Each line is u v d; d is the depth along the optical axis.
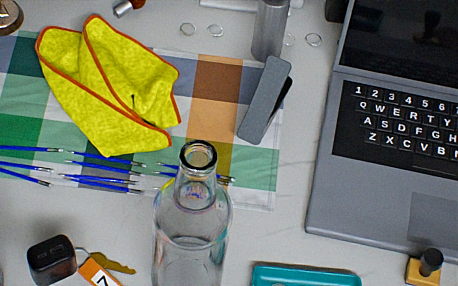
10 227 1.081
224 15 1.256
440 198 1.119
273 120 1.176
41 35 1.206
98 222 1.091
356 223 1.095
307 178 1.139
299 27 1.255
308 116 1.184
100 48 1.192
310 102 1.195
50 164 1.124
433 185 1.127
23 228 1.081
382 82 1.199
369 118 1.168
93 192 1.110
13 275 1.052
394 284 1.077
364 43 1.169
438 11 1.124
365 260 1.089
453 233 1.096
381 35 1.158
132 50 1.211
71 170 1.122
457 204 1.116
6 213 1.089
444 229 1.098
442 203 1.115
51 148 1.130
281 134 1.168
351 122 1.165
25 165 1.116
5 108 1.159
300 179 1.138
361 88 1.190
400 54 1.170
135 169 1.128
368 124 1.163
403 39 1.156
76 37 1.210
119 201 1.107
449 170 1.138
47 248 0.982
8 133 1.142
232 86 1.198
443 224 1.101
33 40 1.213
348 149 1.145
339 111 1.172
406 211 1.107
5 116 1.153
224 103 1.184
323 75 1.218
